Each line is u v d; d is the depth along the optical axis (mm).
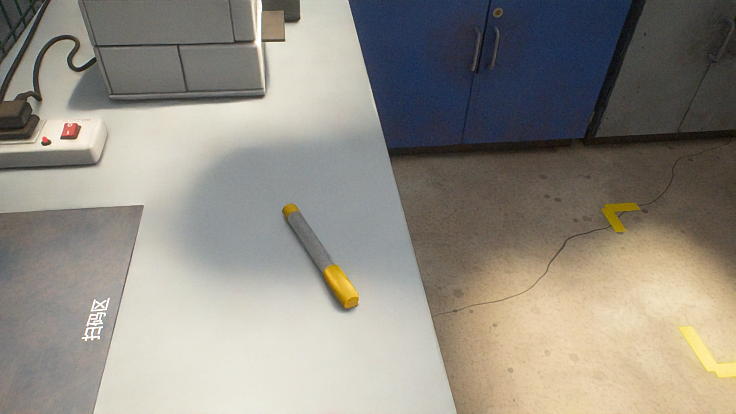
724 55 2055
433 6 1787
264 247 537
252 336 463
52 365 435
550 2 1830
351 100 737
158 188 595
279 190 599
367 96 745
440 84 1978
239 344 457
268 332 466
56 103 707
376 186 609
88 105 706
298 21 906
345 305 478
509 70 1977
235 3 647
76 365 436
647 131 2245
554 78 2023
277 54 823
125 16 642
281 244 541
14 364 435
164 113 699
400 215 576
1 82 738
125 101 716
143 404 417
